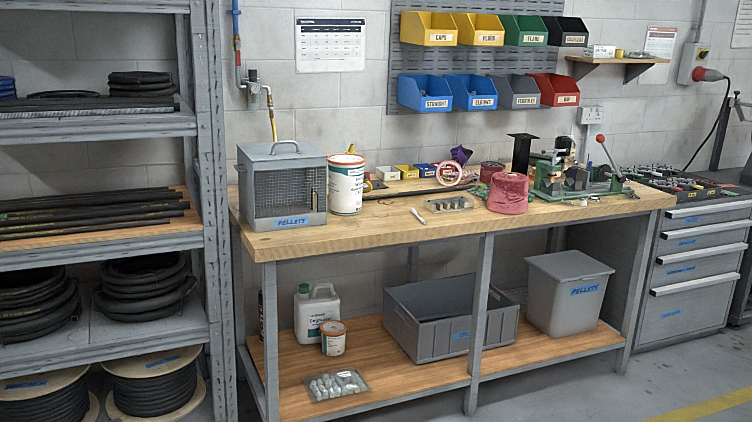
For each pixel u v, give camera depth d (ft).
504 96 8.752
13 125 5.373
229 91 7.747
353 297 9.494
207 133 6.072
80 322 6.729
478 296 7.604
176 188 7.597
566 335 9.015
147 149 7.559
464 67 8.985
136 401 7.086
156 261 7.390
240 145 6.774
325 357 8.275
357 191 6.965
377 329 9.041
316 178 6.493
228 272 6.638
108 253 6.062
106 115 5.863
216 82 6.118
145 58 7.230
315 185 6.915
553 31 8.746
